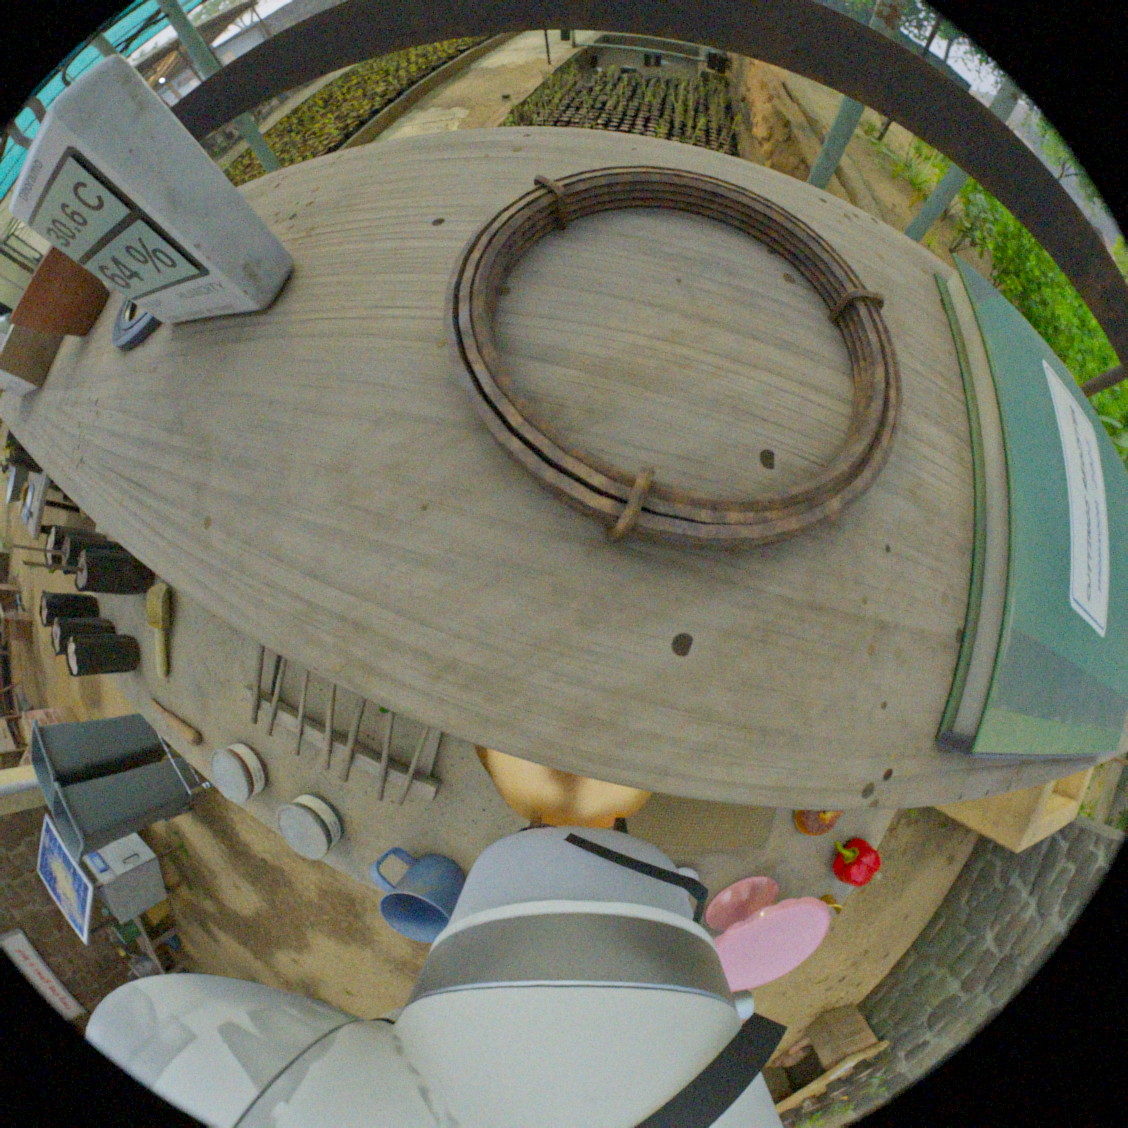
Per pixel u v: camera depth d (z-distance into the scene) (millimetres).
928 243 1222
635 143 81
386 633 68
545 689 64
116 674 549
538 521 68
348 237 86
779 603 60
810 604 60
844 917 853
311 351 80
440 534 69
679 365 69
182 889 1241
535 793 187
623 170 66
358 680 68
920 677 53
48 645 1713
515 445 59
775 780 55
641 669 62
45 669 1695
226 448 80
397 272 81
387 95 1784
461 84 1955
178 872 1263
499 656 65
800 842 366
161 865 1283
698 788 57
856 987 649
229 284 69
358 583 70
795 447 64
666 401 68
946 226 1231
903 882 816
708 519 54
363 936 1124
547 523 67
